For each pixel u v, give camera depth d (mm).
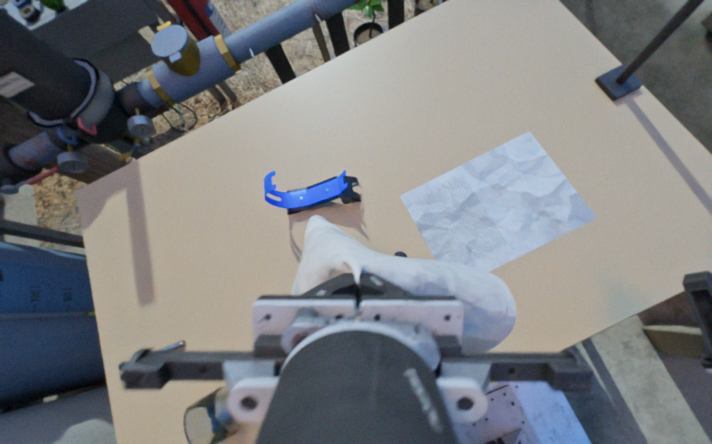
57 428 852
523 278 549
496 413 773
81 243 1378
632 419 1109
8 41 645
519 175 600
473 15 719
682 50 742
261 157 703
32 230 1200
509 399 777
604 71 631
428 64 702
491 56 682
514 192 592
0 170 893
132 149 1021
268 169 691
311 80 740
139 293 657
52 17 1106
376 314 124
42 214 1782
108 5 1139
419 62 707
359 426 61
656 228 537
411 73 702
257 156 705
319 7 892
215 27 1345
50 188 1825
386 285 174
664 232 534
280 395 81
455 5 735
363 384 72
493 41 692
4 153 890
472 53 692
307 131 703
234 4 1989
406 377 79
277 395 83
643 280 519
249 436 547
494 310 273
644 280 519
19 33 664
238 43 889
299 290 250
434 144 646
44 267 982
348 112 700
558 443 745
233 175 701
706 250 517
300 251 627
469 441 766
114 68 1357
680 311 1176
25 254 970
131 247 691
